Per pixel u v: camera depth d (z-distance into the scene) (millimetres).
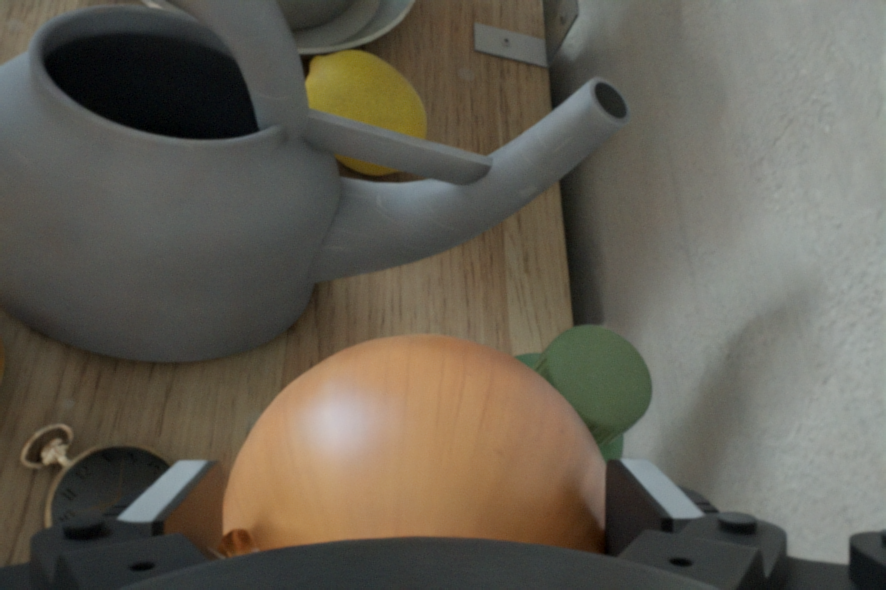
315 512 153
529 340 455
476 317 452
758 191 364
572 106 324
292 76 303
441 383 165
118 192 306
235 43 283
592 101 317
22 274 344
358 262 375
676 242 419
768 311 345
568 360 281
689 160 421
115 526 119
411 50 541
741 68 392
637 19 502
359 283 441
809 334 320
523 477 156
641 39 492
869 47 317
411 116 447
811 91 343
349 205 365
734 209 378
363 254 371
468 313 452
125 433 368
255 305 366
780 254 344
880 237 296
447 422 158
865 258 301
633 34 503
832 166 324
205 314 357
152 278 331
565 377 277
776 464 326
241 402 390
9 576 116
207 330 368
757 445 338
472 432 157
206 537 149
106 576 88
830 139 328
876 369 288
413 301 445
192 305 350
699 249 399
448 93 531
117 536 115
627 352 290
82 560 93
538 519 154
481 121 528
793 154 347
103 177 304
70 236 316
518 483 155
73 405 368
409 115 446
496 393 166
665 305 419
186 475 147
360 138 334
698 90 424
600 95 321
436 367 168
